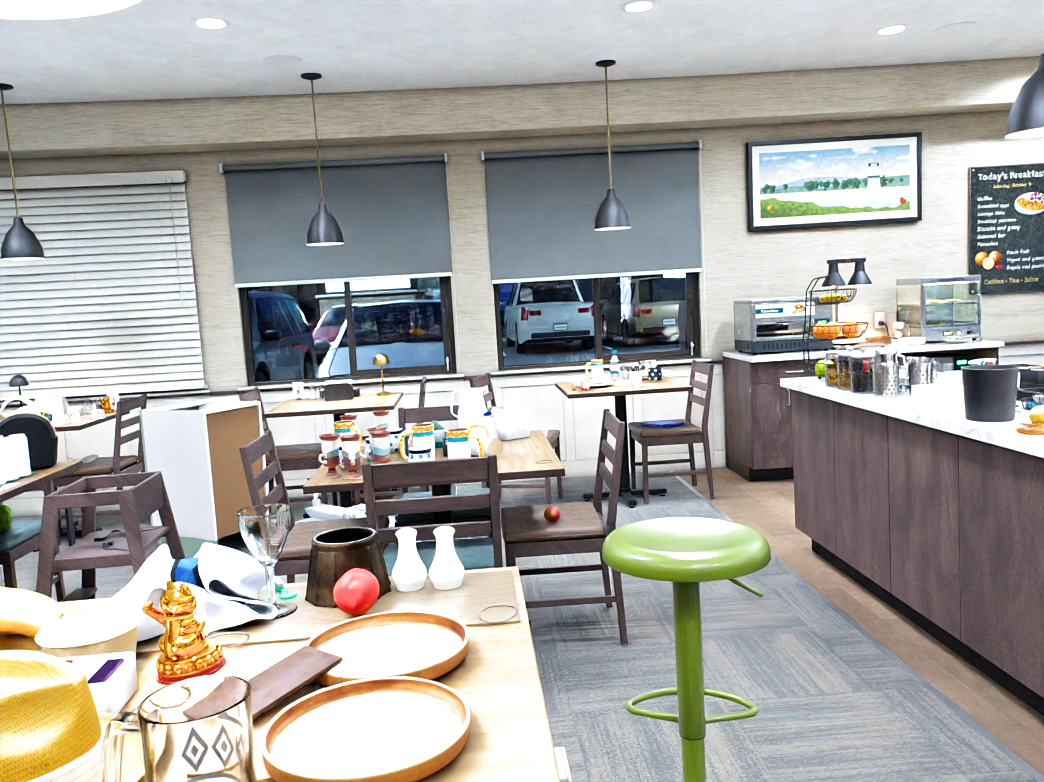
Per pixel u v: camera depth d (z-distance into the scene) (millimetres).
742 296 6393
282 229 6147
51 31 4321
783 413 5860
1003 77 6039
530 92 5871
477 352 6326
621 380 5868
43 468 3677
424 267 6225
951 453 2969
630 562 1778
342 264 6191
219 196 6116
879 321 6431
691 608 1877
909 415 3151
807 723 2703
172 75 5195
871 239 6404
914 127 6339
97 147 5754
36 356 6118
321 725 890
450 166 6183
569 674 3132
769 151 6270
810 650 3226
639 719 2780
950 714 2718
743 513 5178
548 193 6226
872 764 2463
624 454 5648
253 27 4396
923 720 2689
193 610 1057
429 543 3209
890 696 2849
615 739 2666
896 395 3488
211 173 6098
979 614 2872
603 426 3664
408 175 6161
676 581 1725
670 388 5272
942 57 5880
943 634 3219
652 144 6200
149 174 5992
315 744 853
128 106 5739
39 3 1087
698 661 1893
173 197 6052
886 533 3474
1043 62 2869
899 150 6321
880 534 3526
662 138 6246
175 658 1038
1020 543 2632
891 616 3507
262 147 6028
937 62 6003
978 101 6045
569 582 4121
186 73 5167
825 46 5395
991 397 2820
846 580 3945
